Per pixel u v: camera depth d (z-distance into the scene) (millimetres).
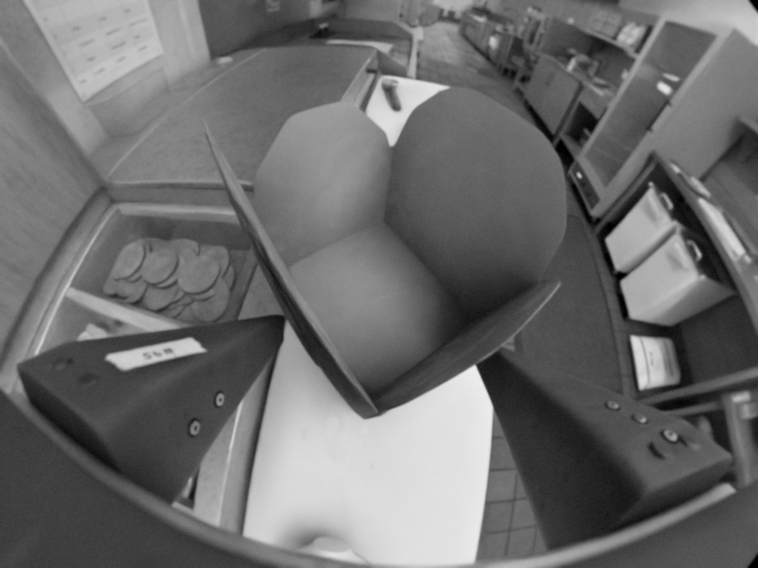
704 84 573
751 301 465
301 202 165
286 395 270
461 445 254
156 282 294
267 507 206
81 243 275
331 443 249
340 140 148
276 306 285
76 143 203
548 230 111
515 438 55
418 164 164
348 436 255
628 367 1218
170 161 309
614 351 1261
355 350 170
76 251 267
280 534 191
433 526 207
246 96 419
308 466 235
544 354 1241
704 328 1000
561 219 103
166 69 472
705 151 851
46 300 216
